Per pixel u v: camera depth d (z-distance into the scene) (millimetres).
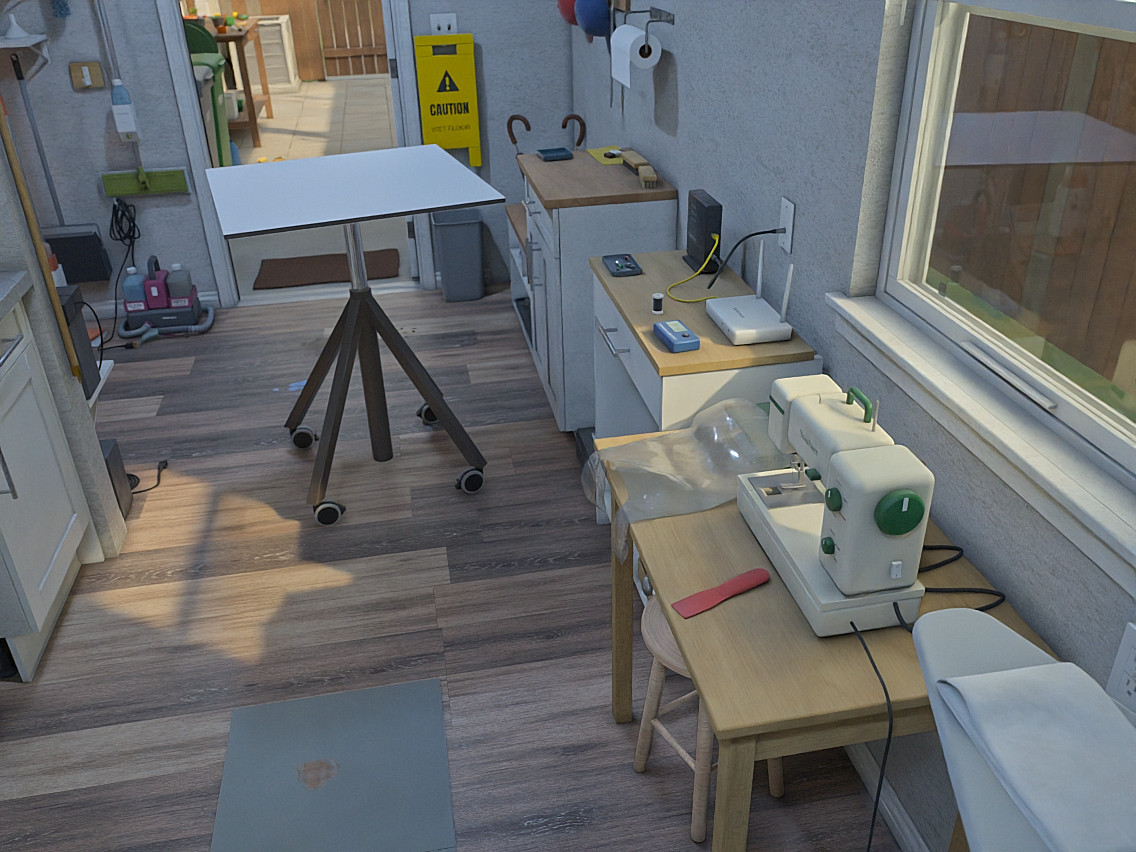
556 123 4569
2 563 2257
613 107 3738
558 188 3052
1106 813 925
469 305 4623
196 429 3587
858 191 1834
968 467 1567
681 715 2275
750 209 2407
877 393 1849
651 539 1643
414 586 2730
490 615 2611
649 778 2115
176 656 2498
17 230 2410
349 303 3014
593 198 2963
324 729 2257
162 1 4012
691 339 2020
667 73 2979
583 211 2977
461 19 4276
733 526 1671
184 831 2023
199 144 4307
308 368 4037
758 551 1606
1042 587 1410
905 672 1349
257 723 2279
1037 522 1404
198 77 5189
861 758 2088
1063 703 1036
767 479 1663
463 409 3676
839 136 1886
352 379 3933
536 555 2845
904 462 1329
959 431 1560
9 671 2449
